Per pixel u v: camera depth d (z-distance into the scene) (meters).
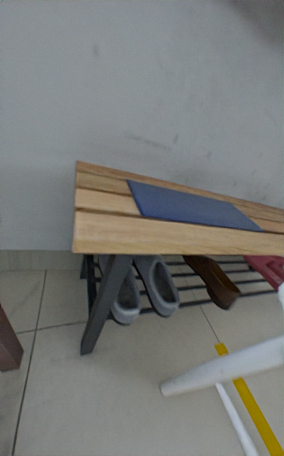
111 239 0.228
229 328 0.688
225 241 0.338
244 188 0.681
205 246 0.306
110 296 0.327
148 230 0.275
